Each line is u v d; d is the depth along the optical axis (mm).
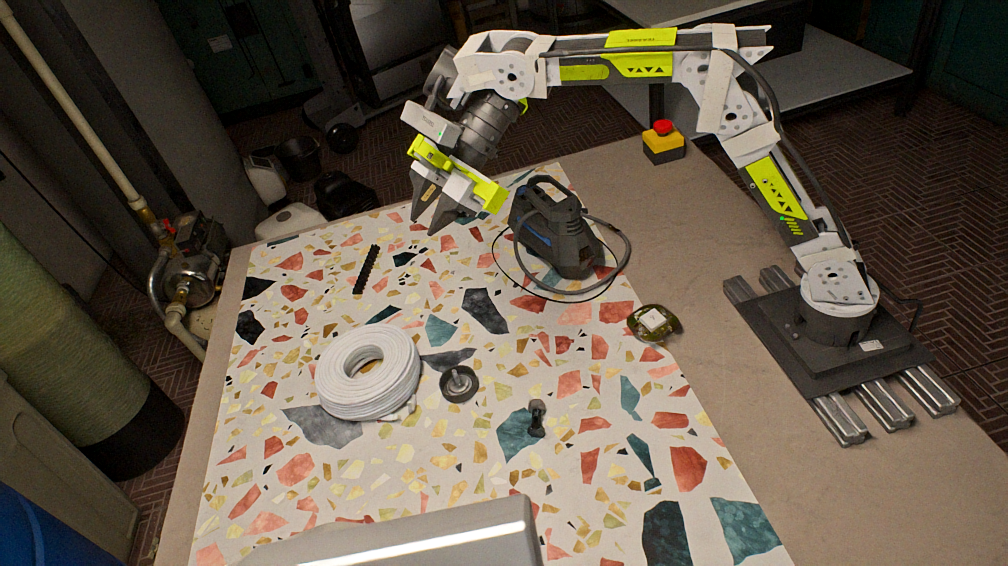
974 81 2508
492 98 697
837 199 2343
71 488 1572
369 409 869
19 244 1572
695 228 1096
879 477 696
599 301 997
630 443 787
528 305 1021
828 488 697
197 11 3606
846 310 743
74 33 1906
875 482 692
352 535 174
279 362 1029
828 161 2540
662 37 626
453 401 885
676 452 765
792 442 749
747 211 1105
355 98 3713
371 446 861
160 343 2451
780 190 664
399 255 1199
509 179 1339
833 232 740
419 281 1125
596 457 781
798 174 2511
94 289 2856
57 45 1894
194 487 867
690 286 987
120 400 1822
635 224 1138
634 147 1348
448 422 868
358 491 809
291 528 785
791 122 2824
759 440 759
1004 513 641
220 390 1008
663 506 716
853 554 639
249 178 2656
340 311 1102
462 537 157
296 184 3279
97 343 1758
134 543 1761
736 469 733
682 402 820
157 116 2178
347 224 1323
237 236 2575
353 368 968
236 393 992
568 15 4221
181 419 2080
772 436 760
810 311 774
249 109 4058
